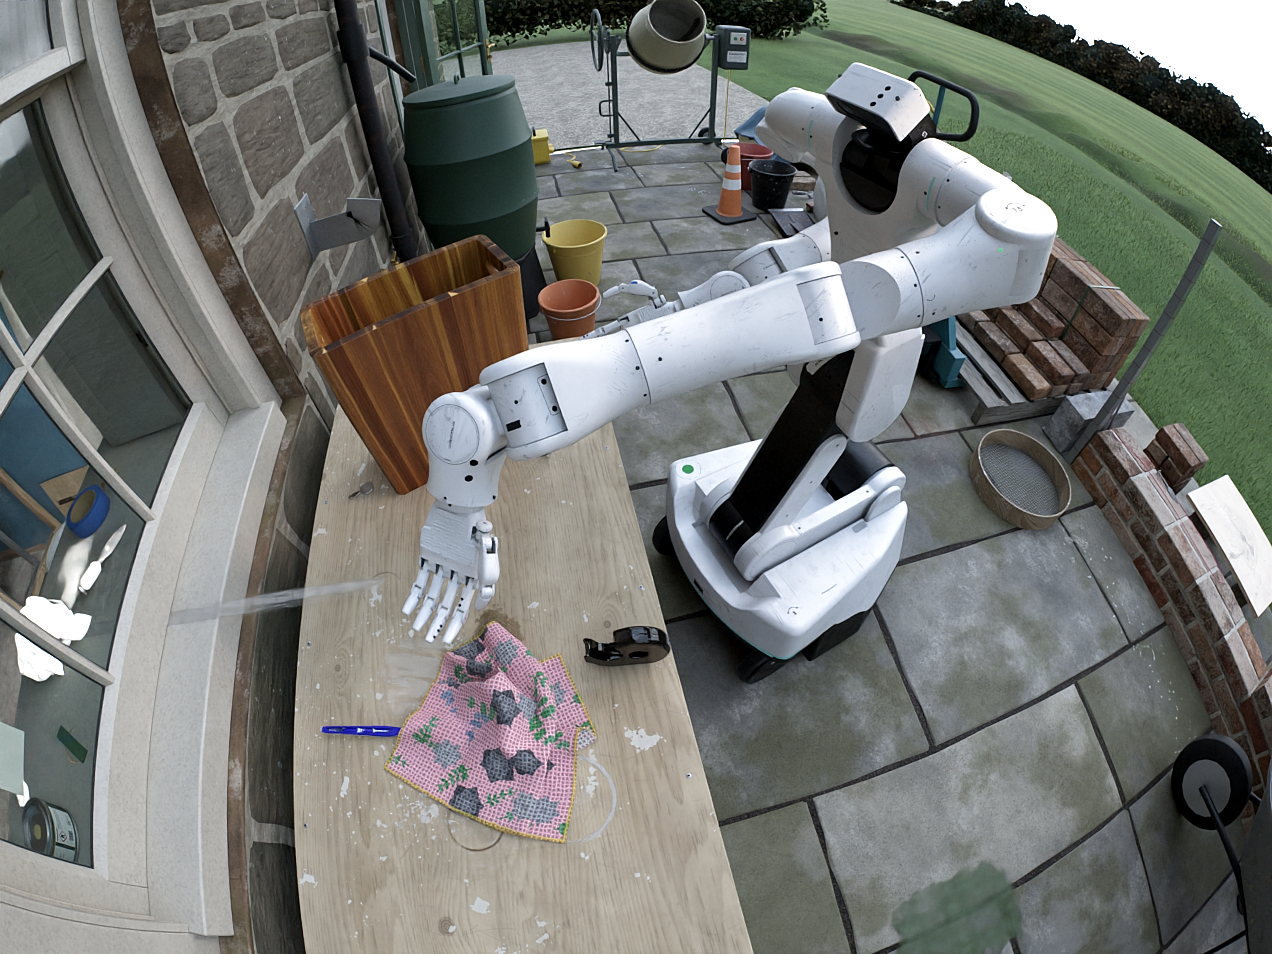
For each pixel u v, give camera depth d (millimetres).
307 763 596
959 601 1522
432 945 471
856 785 1219
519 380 484
